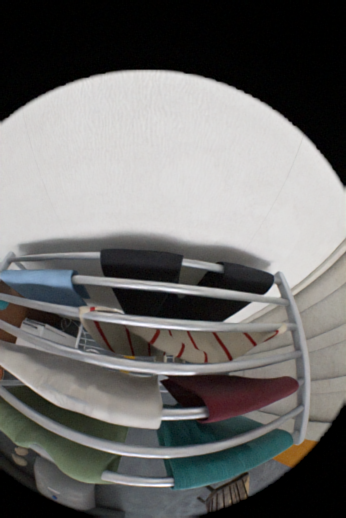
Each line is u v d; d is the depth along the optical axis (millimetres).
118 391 181
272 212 171
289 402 260
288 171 79
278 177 102
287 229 186
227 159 120
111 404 130
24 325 598
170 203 226
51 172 152
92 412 124
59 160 133
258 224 212
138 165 161
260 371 557
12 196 170
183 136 104
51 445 82
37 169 135
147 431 676
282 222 178
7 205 187
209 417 112
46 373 149
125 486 328
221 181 161
